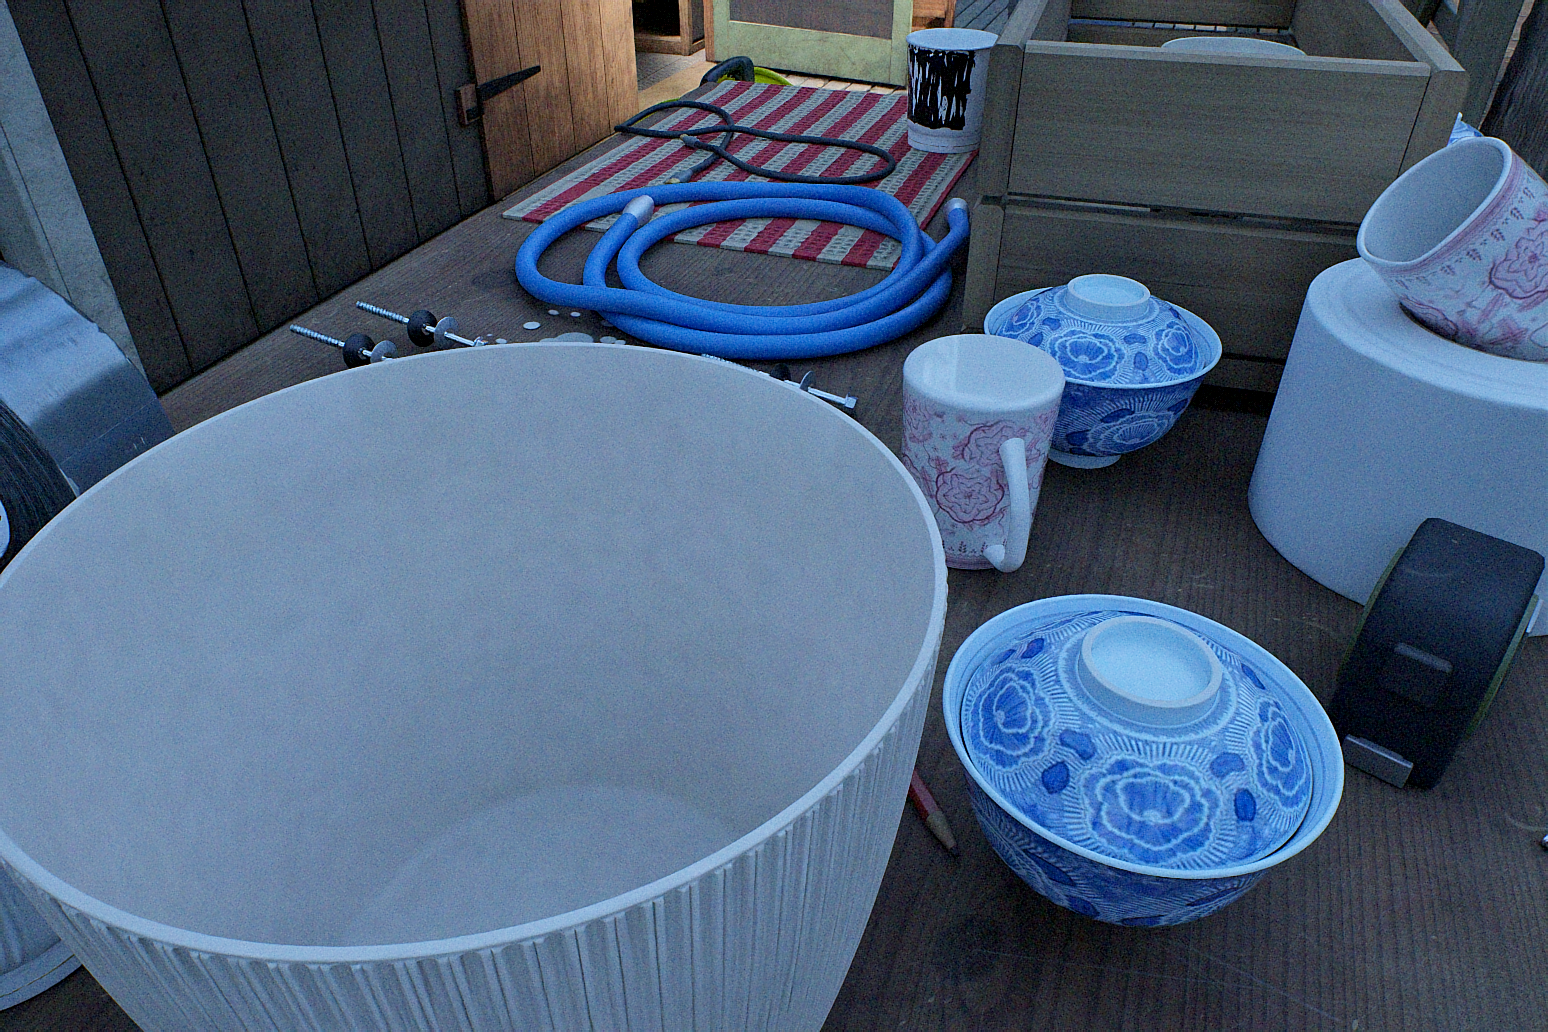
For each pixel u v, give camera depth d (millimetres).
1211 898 288
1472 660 350
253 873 292
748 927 175
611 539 333
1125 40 938
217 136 2234
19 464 382
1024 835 292
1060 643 321
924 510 235
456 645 340
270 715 300
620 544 333
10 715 208
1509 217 395
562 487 325
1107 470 547
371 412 297
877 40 4183
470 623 339
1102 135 532
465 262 774
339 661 316
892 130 1034
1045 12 626
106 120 2001
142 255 2125
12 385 371
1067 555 489
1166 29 929
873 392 614
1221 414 593
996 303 596
